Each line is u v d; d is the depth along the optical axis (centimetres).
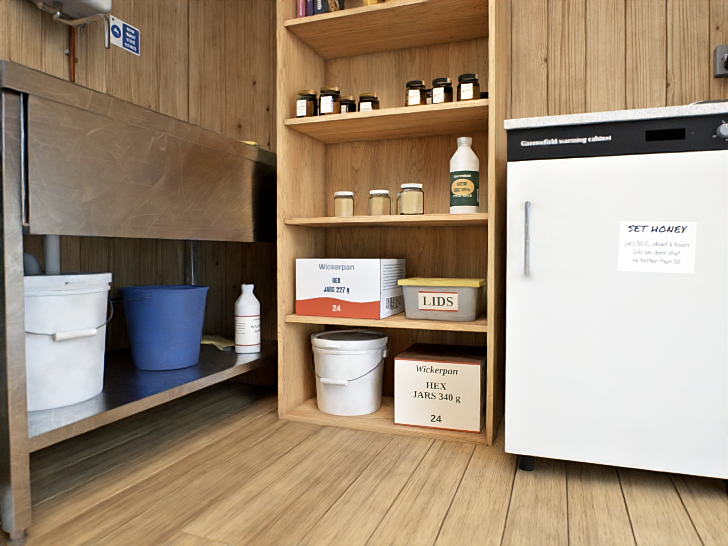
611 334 114.2
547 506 109.4
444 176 180.0
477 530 100.1
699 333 108.1
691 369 108.8
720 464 107.4
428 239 182.7
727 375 106.5
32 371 109.9
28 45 152.1
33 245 155.0
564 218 117.0
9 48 146.9
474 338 178.1
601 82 163.6
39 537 96.3
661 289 110.5
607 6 162.2
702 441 108.5
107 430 156.6
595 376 115.6
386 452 140.1
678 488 116.9
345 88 192.1
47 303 110.2
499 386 159.8
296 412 169.8
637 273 112.0
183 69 216.8
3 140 89.5
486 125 166.2
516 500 112.3
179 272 216.5
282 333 166.8
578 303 116.5
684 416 109.6
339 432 156.0
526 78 171.6
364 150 190.2
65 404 114.5
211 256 218.2
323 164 194.3
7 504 92.0
